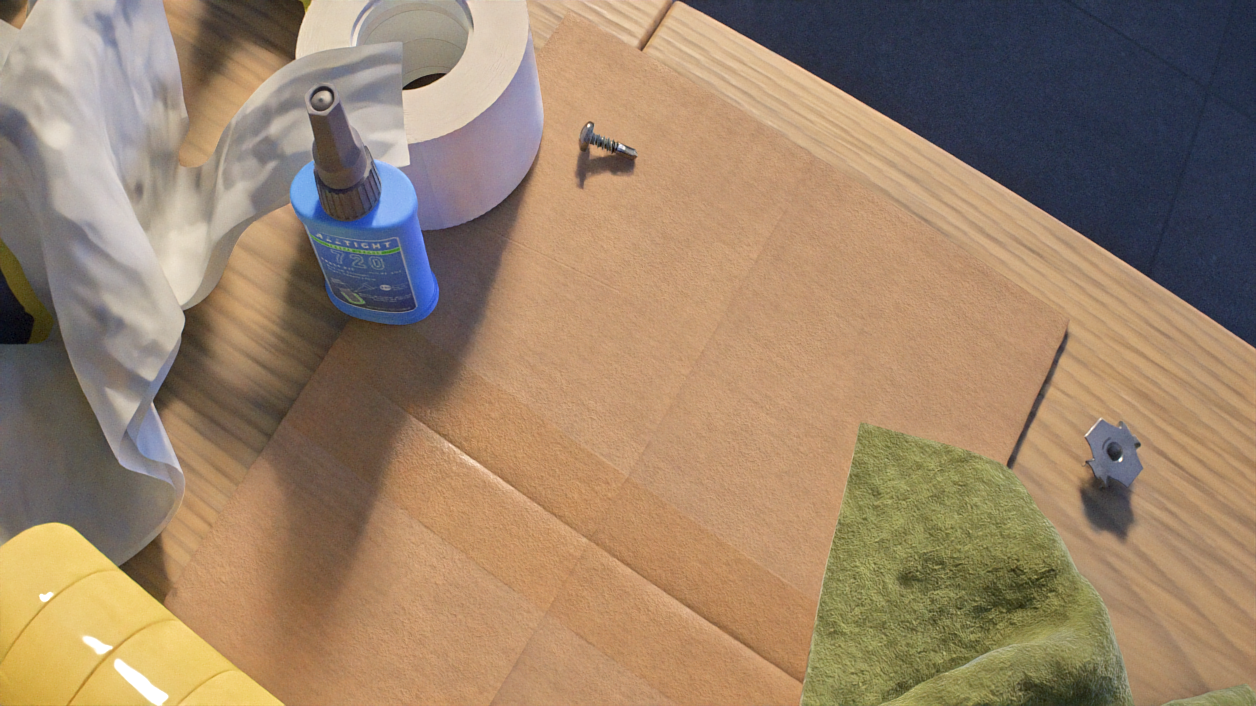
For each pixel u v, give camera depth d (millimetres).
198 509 407
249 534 400
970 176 451
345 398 417
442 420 414
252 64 469
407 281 402
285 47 472
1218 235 1485
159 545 403
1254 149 1532
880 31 1587
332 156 344
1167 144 1532
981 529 392
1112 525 404
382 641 388
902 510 398
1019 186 1507
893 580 390
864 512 399
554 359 422
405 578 396
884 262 434
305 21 416
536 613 392
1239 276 1465
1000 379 419
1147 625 391
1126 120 1544
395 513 403
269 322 431
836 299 429
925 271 433
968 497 398
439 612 392
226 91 465
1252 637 388
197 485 410
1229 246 1480
